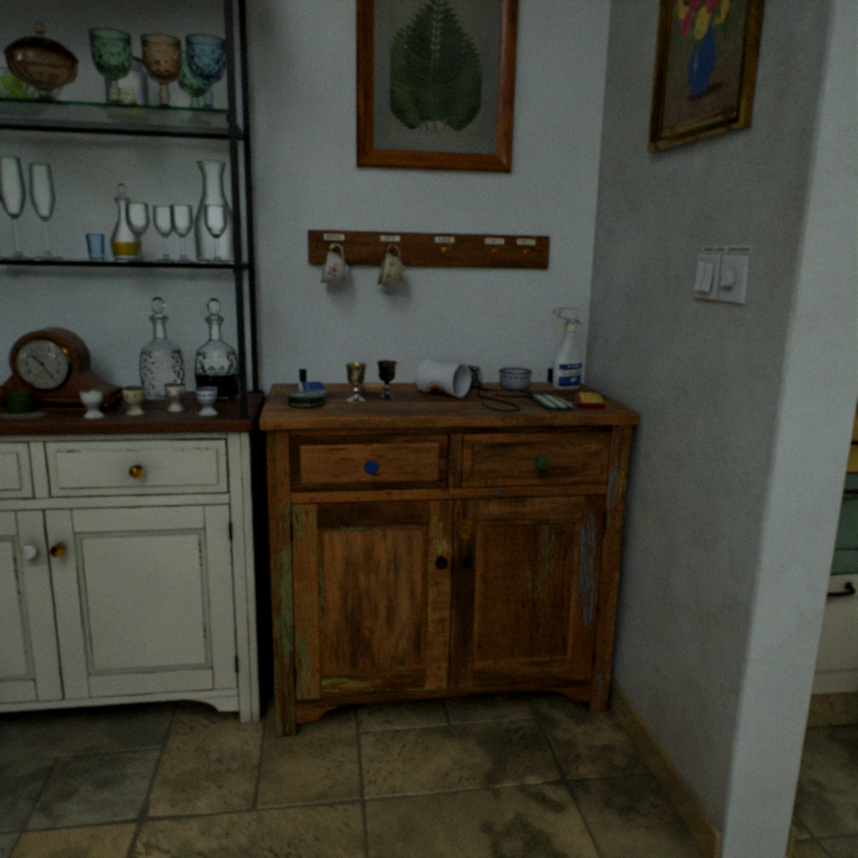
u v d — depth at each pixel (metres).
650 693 1.779
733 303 1.397
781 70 1.242
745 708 1.395
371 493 1.723
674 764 1.661
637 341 1.824
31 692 1.780
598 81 2.005
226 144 1.898
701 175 1.507
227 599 1.802
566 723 1.918
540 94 1.989
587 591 1.872
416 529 1.763
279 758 1.762
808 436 1.280
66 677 1.784
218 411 1.773
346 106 1.921
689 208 1.558
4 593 1.714
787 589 1.347
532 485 1.790
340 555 1.747
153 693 1.832
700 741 1.544
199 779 1.687
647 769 1.754
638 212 1.808
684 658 1.608
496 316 2.112
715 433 1.467
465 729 1.884
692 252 1.548
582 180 2.060
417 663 1.845
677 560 1.633
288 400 1.754
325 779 1.696
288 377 2.061
